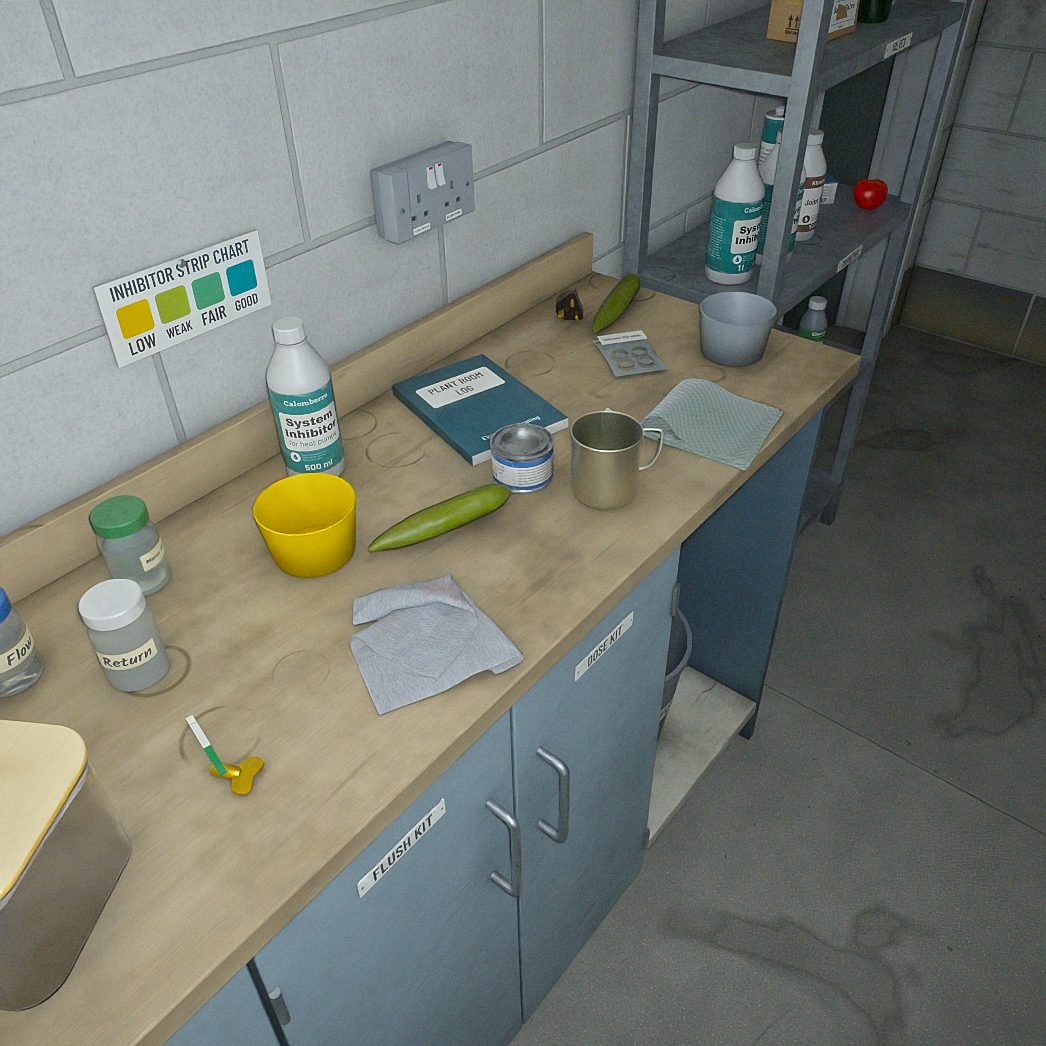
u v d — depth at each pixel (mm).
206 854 743
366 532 1051
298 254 1107
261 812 771
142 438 1036
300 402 1045
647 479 1120
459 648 900
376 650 903
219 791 788
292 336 1015
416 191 1157
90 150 871
